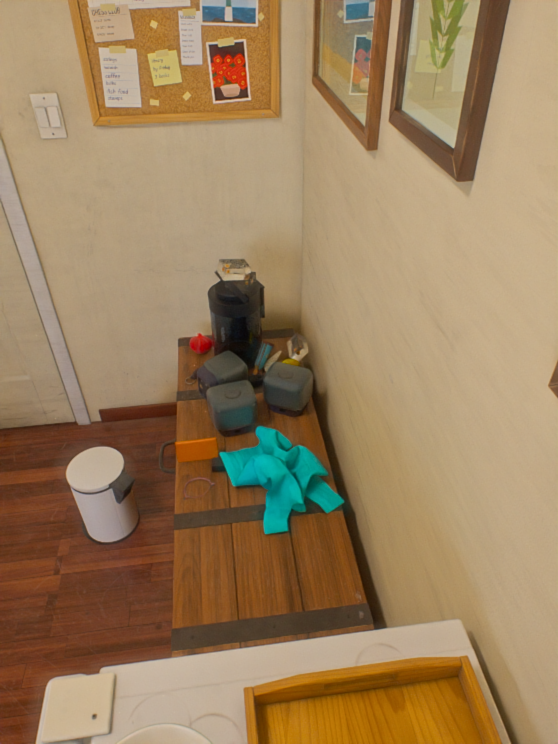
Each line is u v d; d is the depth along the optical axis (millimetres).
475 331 627
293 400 1466
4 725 1349
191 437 1479
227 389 1433
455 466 720
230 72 1471
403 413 917
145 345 1999
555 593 513
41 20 1356
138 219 1702
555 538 505
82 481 1598
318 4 1203
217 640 1050
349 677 595
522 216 510
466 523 702
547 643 535
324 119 1309
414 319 823
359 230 1087
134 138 1554
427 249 747
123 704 622
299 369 1496
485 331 603
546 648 538
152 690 633
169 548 1733
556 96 445
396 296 897
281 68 1490
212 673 647
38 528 1801
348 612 1088
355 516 1376
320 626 1067
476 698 588
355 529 1391
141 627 1536
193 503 1306
